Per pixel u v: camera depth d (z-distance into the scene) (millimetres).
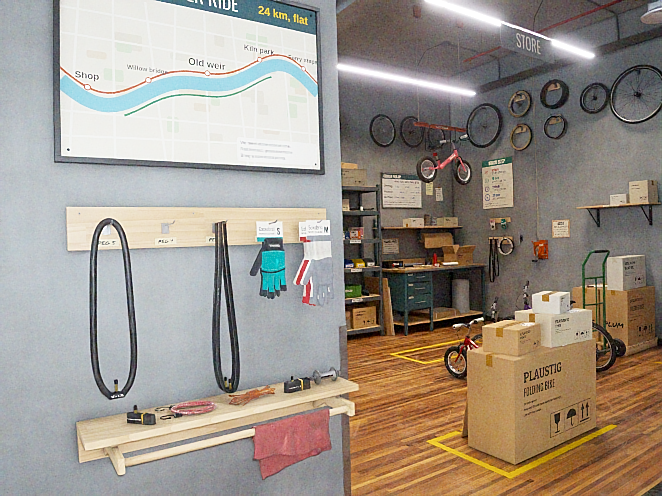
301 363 1899
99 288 1510
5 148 1372
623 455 2885
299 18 1882
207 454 1694
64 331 1455
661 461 2773
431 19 6000
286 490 1860
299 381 1741
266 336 1820
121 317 1545
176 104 1626
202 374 1687
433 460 2960
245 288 1776
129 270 1480
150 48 1579
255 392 1652
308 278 1780
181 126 1635
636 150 5781
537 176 6928
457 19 5927
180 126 1634
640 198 5516
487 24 6168
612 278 5386
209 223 1684
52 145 1439
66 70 1444
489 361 2989
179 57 1631
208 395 1698
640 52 5680
